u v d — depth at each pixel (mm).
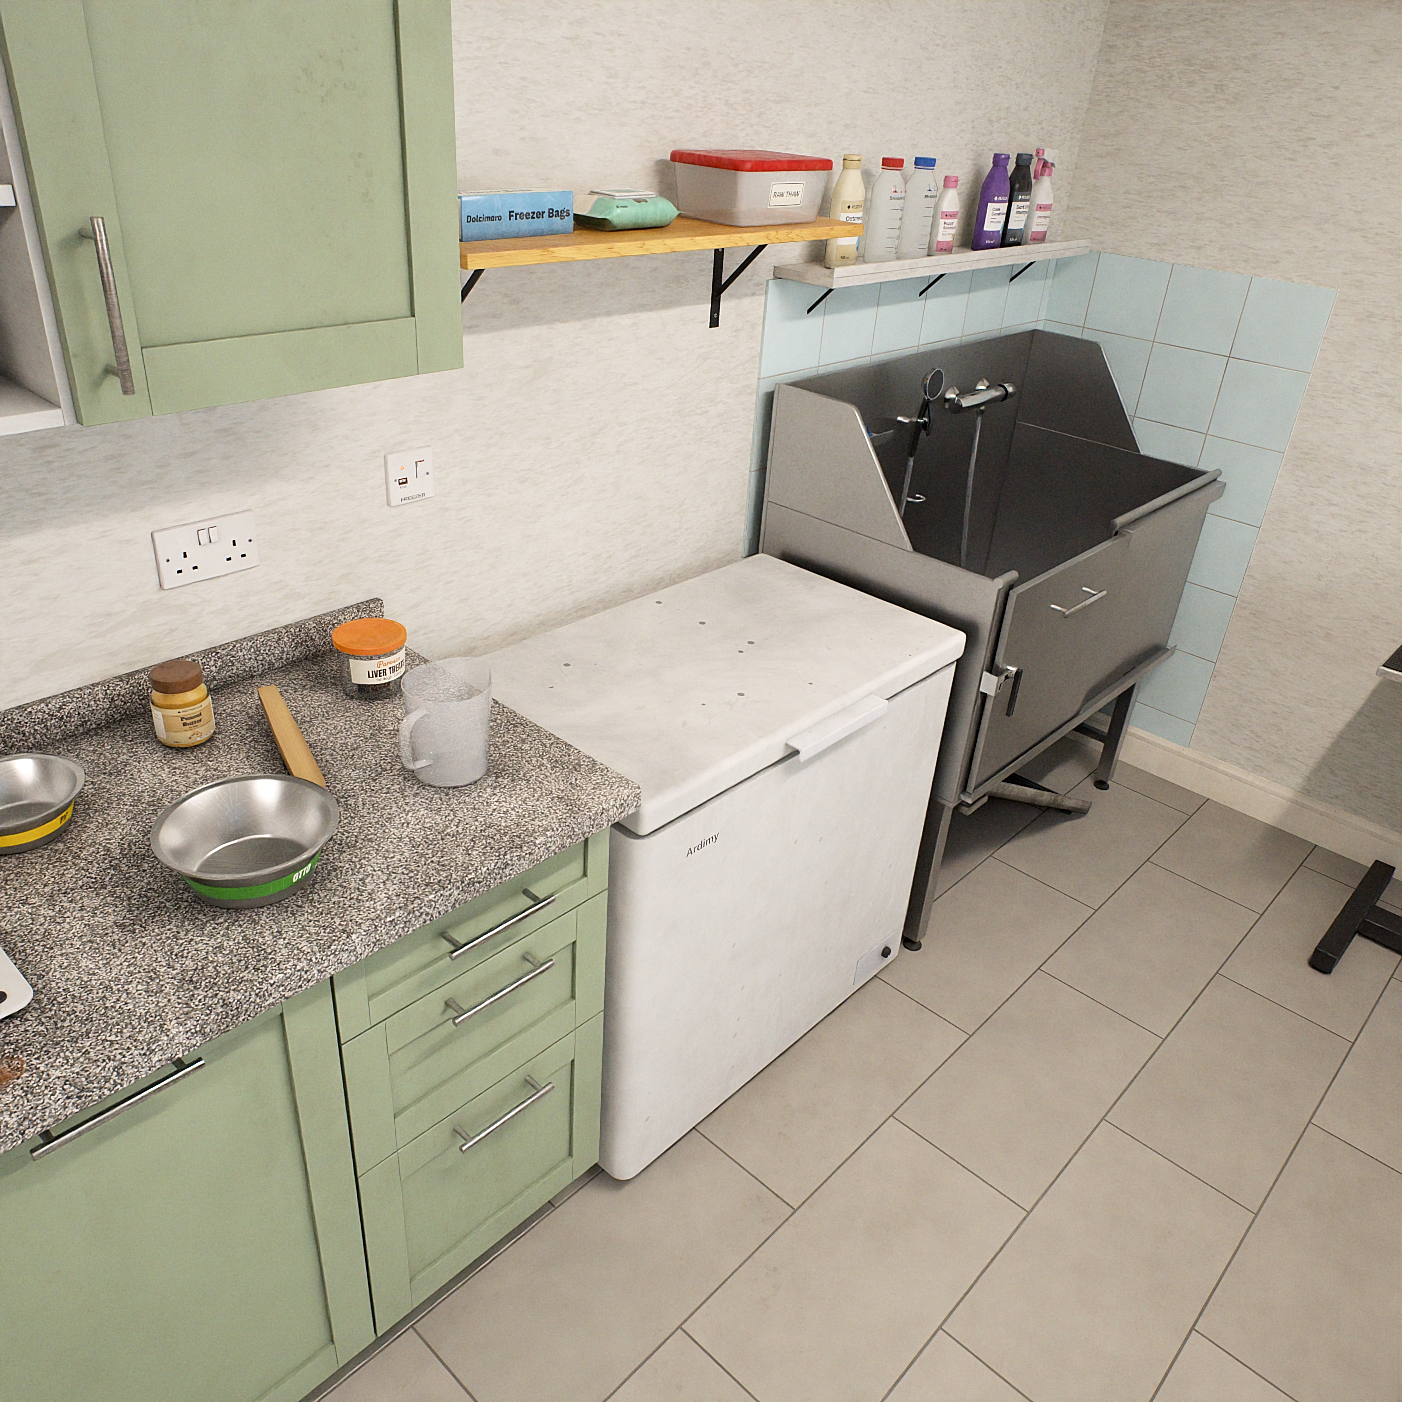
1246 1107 2284
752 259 2080
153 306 1159
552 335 1914
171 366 1187
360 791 1472
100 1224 1196
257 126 1167
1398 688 2862
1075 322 3114
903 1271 1921
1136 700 3353
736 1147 2119
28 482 1397
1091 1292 1910
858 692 1931
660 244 1694
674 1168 2070
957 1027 2425
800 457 2345
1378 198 2562
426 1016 1450
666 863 1687
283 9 1143
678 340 2141
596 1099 1847
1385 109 2501
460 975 1471
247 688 1683
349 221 1279
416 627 1936
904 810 2265
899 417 2700
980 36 2475
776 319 2318
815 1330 1821
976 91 2540
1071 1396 1755
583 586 2205
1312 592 2928
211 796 1337
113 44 1046
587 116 1799
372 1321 1618
